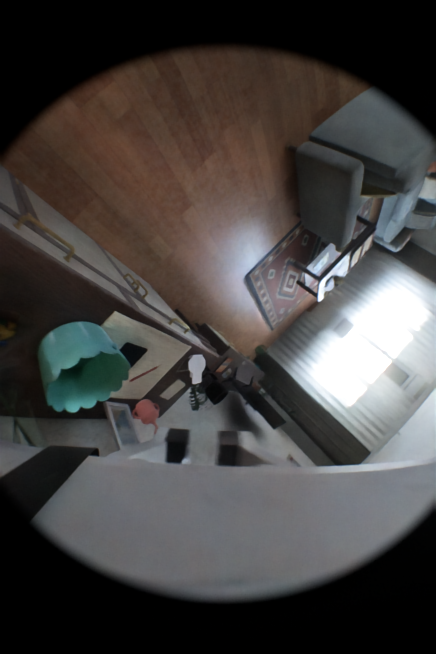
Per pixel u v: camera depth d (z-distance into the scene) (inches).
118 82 33.05
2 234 13.28
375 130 55.52
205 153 52.82
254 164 63.87
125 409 35.85
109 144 39.52
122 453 3.13
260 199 74.71
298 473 2.41
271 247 97.02
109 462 2.37
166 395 43.43
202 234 68.84
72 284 18.91
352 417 150.20
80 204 43.19
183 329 44.75
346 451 141.46
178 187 54.44
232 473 2.37
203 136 49.68
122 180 45.42
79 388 23.41
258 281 107.85
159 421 49.68
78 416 30.58
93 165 40.19
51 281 17.54
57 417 27.85
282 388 165.90
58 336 19.69
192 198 58.87
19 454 2.18
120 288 31.02
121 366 23.97
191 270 75.51
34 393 23.10
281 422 106.48
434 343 146.94
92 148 38.19
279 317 157.54
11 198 20.66
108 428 35.76
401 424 143.23
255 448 3.68
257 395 116.29
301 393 161.06
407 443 116.25
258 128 56.67
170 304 79.44
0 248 13.68
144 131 41.73
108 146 39.65
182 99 41.63
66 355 18.45
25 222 19.78
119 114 37.08
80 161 38.35
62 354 18.54
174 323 43.17
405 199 121.64
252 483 2.21
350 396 154.48
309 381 167.00
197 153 51.61
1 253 13.90
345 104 68.49
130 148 42.30
